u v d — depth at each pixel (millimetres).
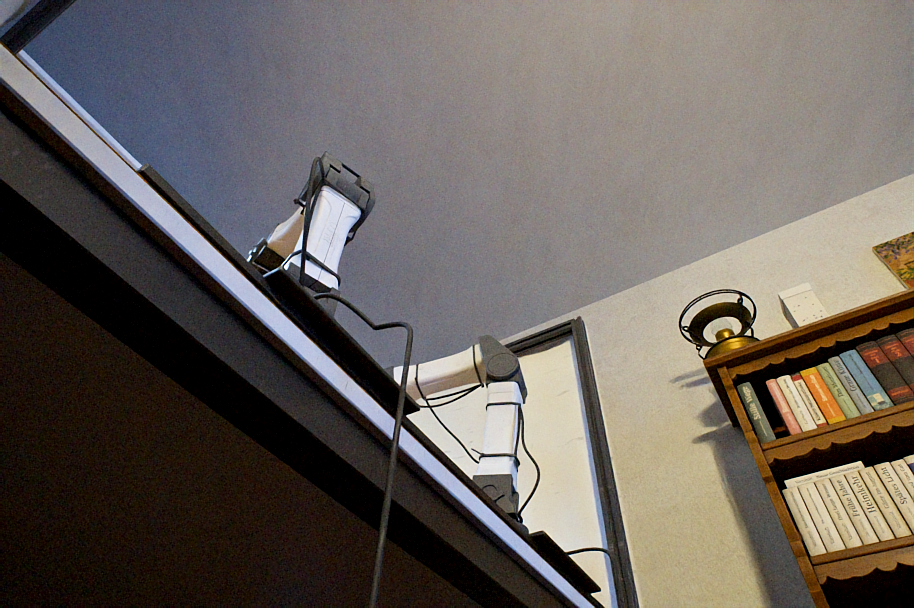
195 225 399
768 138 2162
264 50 1986
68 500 577
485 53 1980
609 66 2000
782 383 1612
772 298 2200
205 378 379
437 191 2348
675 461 1957
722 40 1933
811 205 2351
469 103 2100
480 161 2255
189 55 2001
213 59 2009
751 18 1885
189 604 751
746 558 1634
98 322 347
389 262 2595
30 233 304
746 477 1791
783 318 2113
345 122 2158
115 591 729
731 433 1917
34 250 311
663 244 2498
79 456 523
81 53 2002
